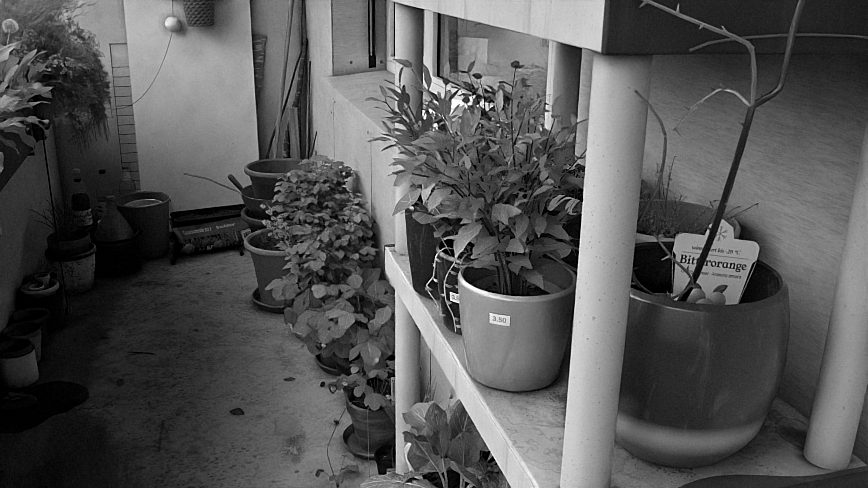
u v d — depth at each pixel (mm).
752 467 758
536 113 739
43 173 3837
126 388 2703
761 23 566
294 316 2732
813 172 856
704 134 1038
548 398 876
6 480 2210
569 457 683
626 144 585
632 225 611
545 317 845
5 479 2214
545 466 758
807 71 851
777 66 895
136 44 4138
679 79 1081
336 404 2630
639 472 750
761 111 928
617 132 582
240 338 3073
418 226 1085
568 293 853
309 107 4411
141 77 4182
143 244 3820
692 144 1065
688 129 1071
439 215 870
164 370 2826
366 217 2896
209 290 3508
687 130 1073
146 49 4157
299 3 4353
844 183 815
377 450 2251
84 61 2795
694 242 751
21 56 2535
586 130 1352
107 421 2508
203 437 2435
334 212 3115
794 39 577
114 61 4188
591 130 596
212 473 2265
